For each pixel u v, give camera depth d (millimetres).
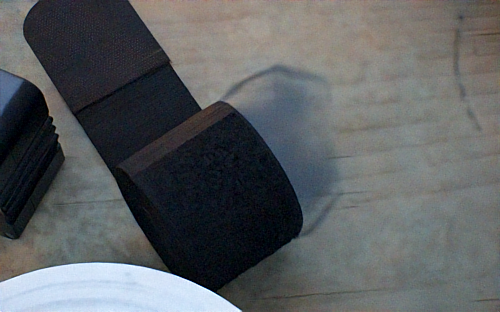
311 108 567
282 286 528
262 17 592
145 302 415
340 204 544
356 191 546
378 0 592
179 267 504
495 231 533
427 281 525
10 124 494
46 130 522
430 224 537
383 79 572
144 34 590
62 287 419
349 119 563
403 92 568
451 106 563
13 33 597
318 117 565
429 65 573
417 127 559
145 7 599
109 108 572
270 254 512
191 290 416
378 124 561
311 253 534
